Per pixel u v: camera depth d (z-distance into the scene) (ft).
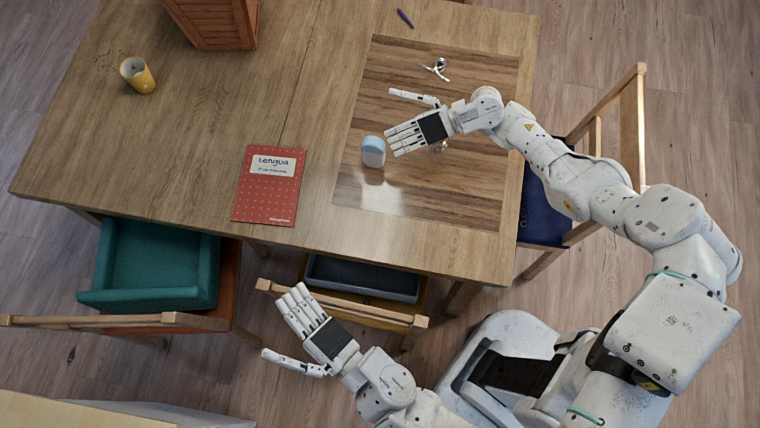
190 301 4.703
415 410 3.032
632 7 8.542
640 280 6.894
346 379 3.036
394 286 5.257
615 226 3.186
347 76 5.106
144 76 4.801
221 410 6.295
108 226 5.028
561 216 5.550
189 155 4.787
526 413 3.414
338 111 4.962
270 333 6.627
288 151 4.784
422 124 4.208
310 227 4.539
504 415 4.790
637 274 6.923
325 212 4.590
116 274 5.019
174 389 6.380
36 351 6.536
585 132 5.574
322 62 5.164
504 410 4.797
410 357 6.527
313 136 4.864
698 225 2.525
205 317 4.440
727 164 7.515
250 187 4.653
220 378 6.428
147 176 4.709
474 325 6.673
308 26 5.323
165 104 4.983
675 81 8.025
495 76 5.108
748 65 8.138
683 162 7.524
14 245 7.034
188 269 5.039
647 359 1.941
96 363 6.487
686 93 7.949
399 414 2.951
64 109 4.958
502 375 4.506
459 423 3.088
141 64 4.897
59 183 4.681
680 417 6.287
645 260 6.993
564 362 3.565
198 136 4.859
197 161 4.766
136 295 4.536
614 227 3.206
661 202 2.746
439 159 4.779
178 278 5.007
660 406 2.198
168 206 4.605
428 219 4.567
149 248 5.114
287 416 6.274
